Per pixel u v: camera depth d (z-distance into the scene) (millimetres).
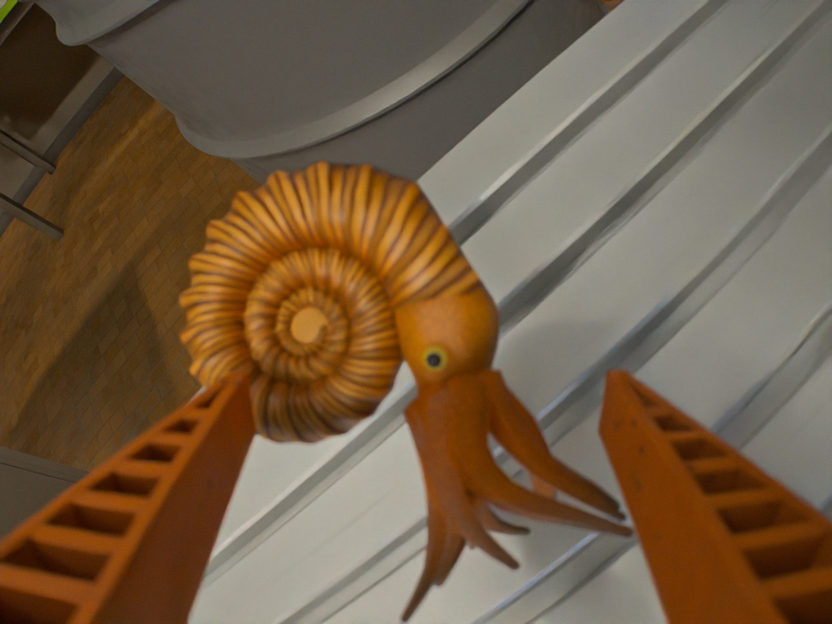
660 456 89
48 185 2364
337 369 130
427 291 119
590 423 169
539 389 180
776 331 151
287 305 136
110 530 77
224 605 202
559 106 218
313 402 128
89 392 1573
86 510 76
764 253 161
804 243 155
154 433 96
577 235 195
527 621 164
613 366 182
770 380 155
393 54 539
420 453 126
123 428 1436
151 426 1383
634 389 113
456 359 120
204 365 132
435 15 521
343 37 508
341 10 483
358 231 126
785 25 183
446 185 228
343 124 587
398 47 534
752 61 185
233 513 216
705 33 199
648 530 92
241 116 598
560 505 107
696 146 197
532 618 154
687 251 174
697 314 165
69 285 1872
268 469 216
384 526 186
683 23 207
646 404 109
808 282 151
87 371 1617
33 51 2064
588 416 170
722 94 187
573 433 170
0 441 1779
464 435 114
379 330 127
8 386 1876
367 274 130
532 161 218
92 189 2068
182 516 83
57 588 58
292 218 129
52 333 1818
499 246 206
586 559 164
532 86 228
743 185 172
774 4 188
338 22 493
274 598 193
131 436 1408
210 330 133
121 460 87
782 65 191
